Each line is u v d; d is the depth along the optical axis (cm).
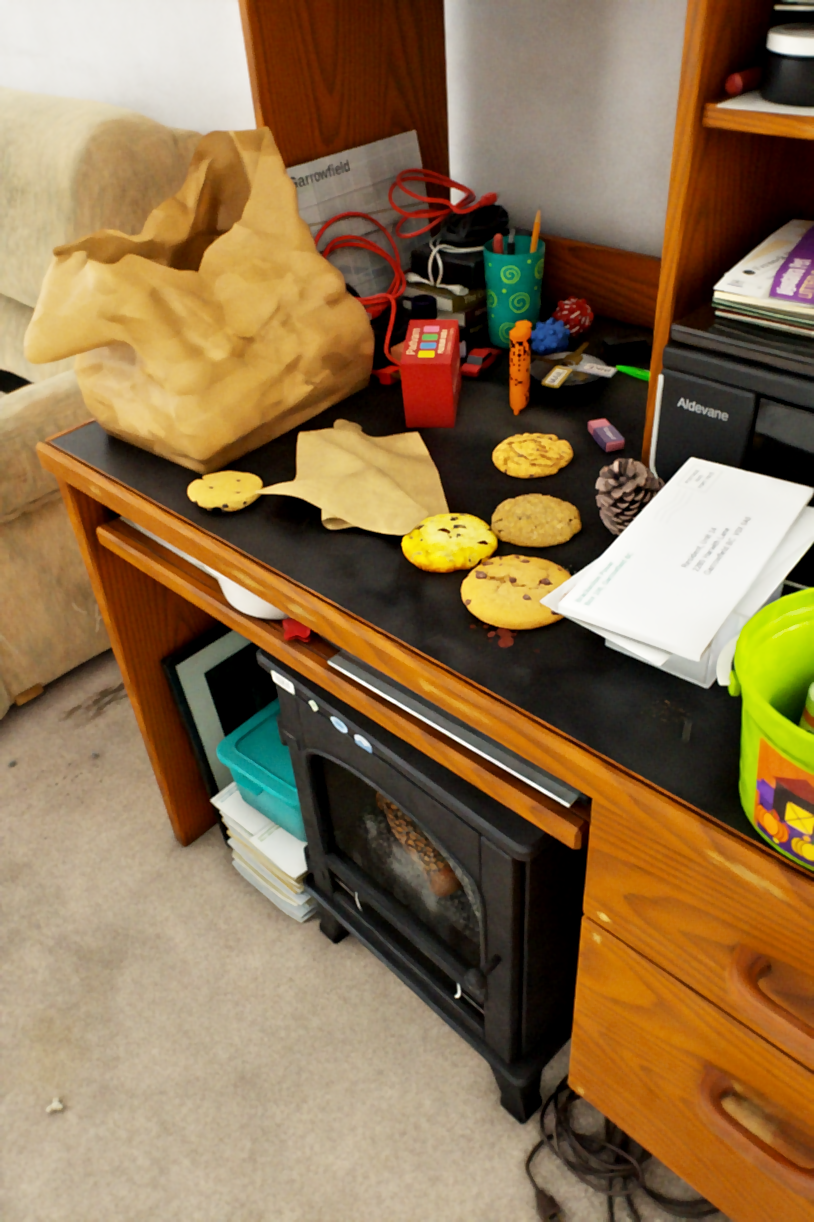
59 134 157.9
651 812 66.2
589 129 124.9
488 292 123.4
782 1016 64.0
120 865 156.4
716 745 69.3
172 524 97.8
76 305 95.8
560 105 126.1
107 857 157.8
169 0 168.0
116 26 181.6
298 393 109.2
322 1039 131.3
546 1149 118.5
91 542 121.2
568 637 79.8
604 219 129.8
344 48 119.2
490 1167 117.2
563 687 75.1
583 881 104.2
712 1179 88.3
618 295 129.6
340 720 101.1
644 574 70.4
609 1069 91.8
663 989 78.3
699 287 91.3
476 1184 115.8
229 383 102.2
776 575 71.0
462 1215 113.3
